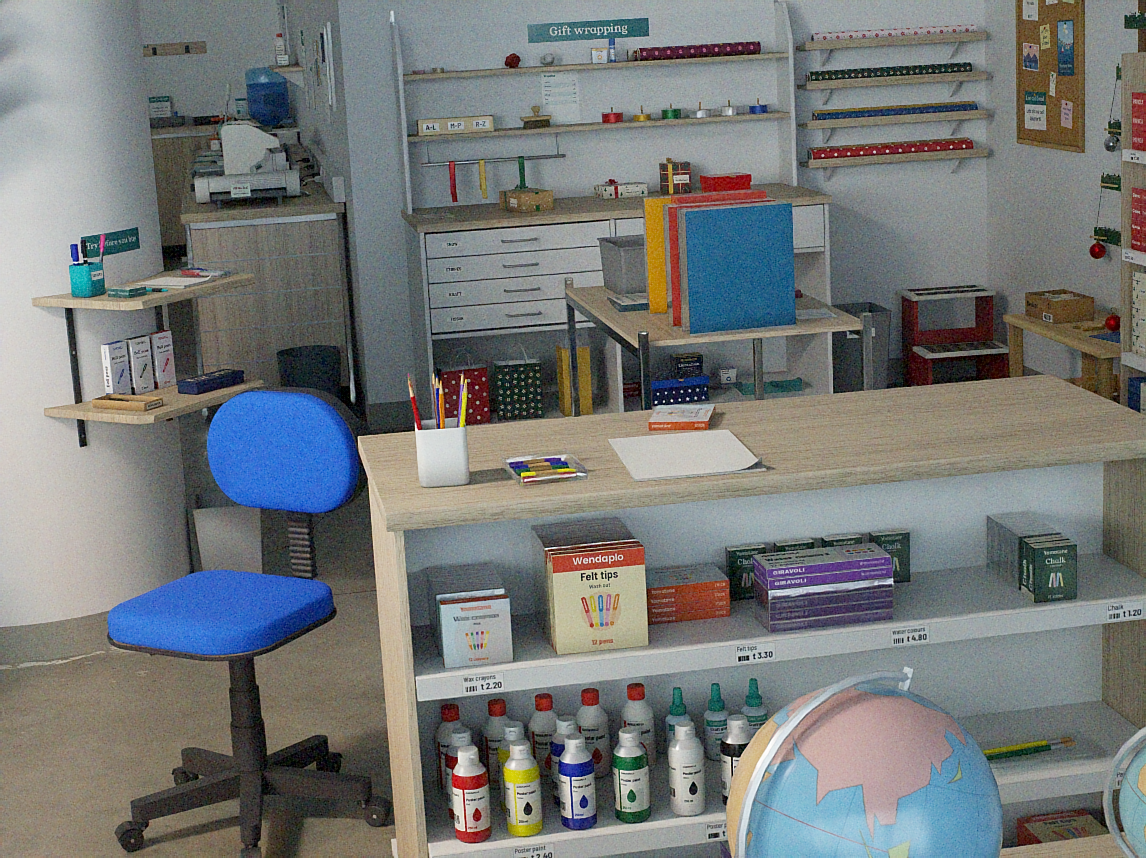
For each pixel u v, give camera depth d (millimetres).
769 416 3503
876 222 8340
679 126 8104
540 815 3124
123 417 5114
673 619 3247
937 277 8439
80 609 5407
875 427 3372
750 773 1393
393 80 7857
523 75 7935
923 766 1346
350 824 4191
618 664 3094
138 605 4036
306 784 4173
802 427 3402
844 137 8240
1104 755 3314
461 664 3083
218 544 5769
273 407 4193
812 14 8110
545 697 3307
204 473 7507
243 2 14538
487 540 3299
